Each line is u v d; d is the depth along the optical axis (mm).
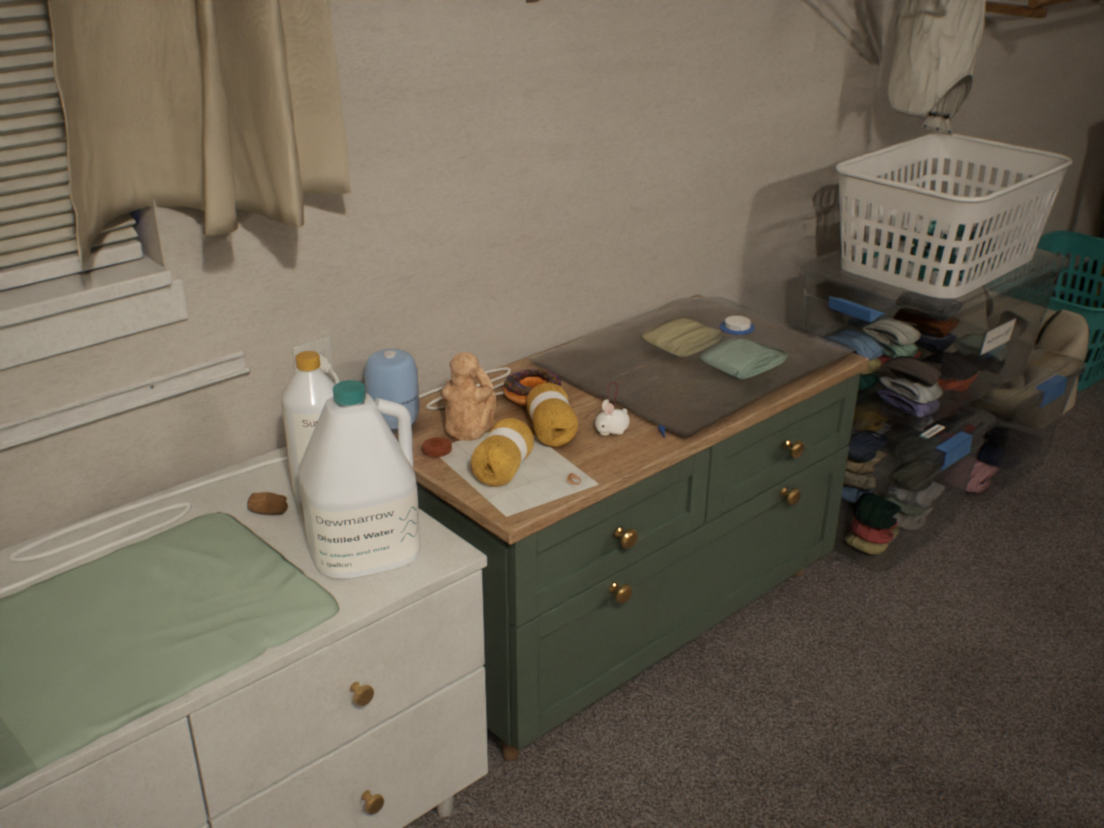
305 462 1478
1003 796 1828
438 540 1568
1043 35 3079
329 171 1615
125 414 1622
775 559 2177
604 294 2236
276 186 1482
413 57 1734
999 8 2677
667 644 2001
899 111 2448
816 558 2278
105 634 1374
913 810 1801
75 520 1630
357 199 1759
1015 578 2362
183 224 1577
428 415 1898
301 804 1467
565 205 2072
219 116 1379
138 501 1654
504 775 1863
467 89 1826
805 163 2539
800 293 2720
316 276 1759
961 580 2355
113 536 1572
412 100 1761
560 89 1961
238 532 1574
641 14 2028
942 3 2319
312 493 1440
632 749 1917
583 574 1750
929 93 2379
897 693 2045
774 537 2142
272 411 1795
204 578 1477
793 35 2344
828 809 1802
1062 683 2071
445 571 1502
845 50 2486
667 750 1915
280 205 1493
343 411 1426
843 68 2506
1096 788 1844
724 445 1891
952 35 2329
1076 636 2193
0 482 1533
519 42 1863
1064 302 3037
